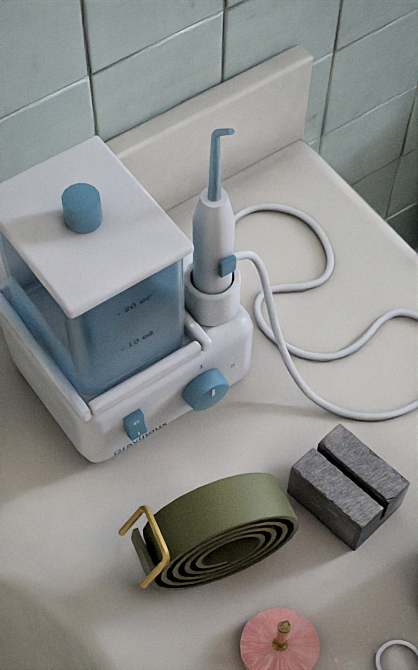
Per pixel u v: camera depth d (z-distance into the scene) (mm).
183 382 807
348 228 953
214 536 727
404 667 774
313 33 931
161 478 842
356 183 1178
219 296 773
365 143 1123
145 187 914
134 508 830
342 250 942
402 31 1008
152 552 753
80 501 833
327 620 790
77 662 808
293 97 942
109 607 794
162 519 739
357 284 926
